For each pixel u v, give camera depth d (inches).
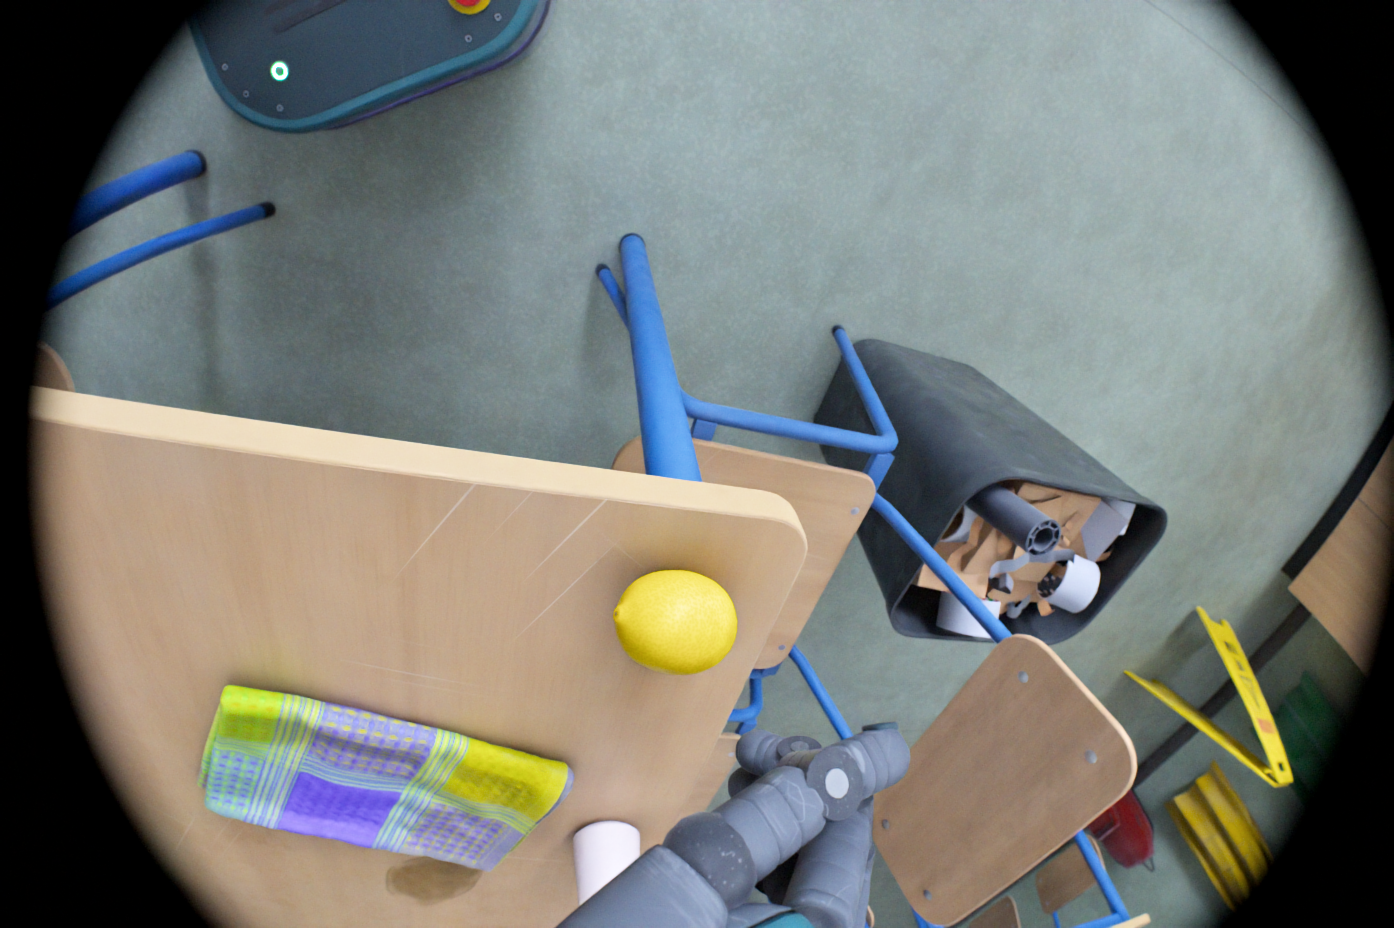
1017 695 21.71
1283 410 56.81
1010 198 39.88
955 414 33.35
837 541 30.13
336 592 11.87
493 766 15.15
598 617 13.48
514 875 20.62
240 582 11.34
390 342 38.64
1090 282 44.59
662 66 32.40
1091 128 37.77
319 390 39.55
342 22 21.36
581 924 4.20
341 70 22.36
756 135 35.31
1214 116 38.13
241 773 14.09
